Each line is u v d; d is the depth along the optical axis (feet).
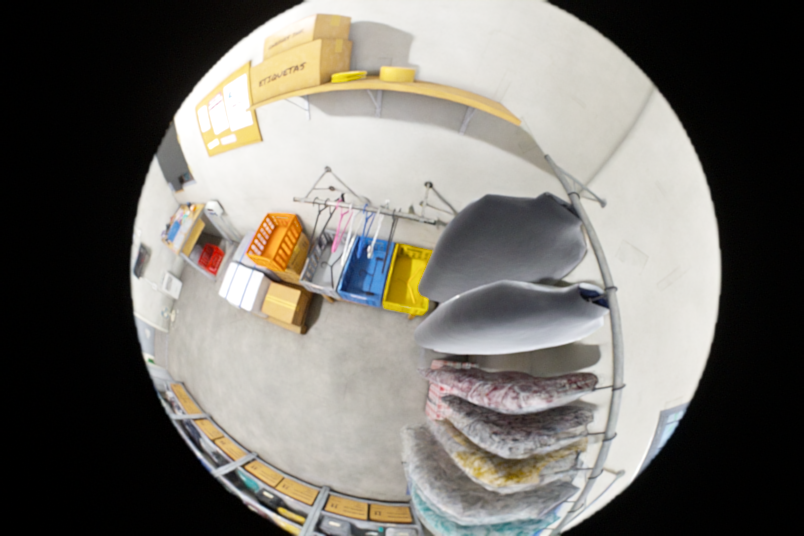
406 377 4.904
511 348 1.803
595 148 1.400
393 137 2.072
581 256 1.790
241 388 3.067
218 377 2.730
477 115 1.644
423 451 1.417
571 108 1.090
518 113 1.469
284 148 2.041
